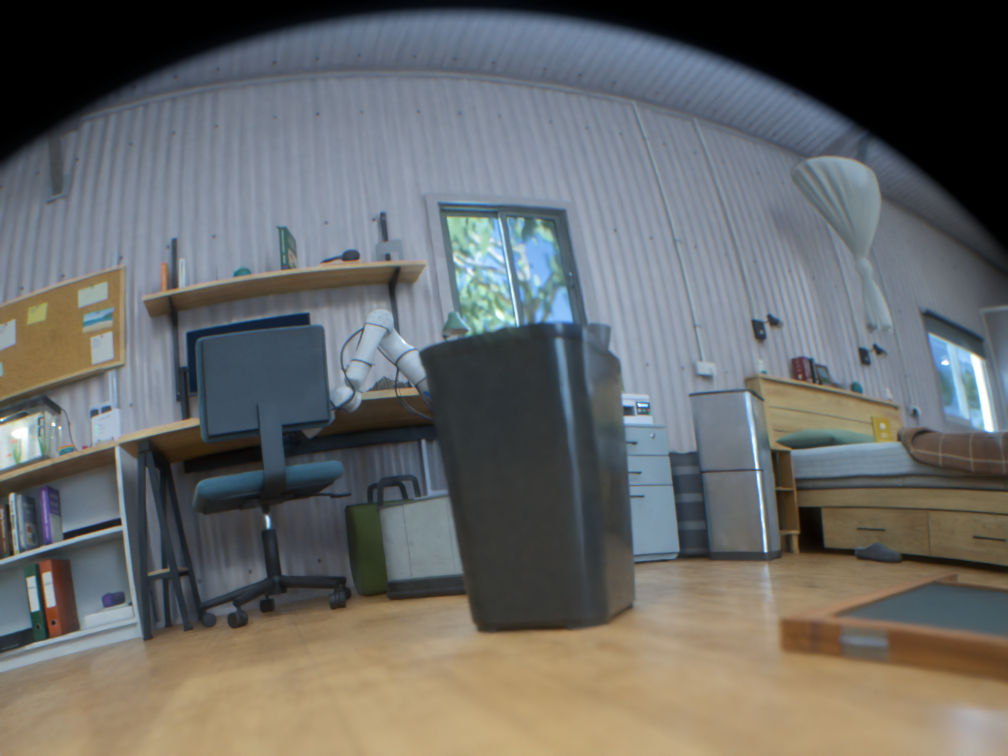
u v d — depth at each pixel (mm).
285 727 683
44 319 2178
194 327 2451
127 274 2262
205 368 1688
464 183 2516
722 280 2967
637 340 2966
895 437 3386
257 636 1631
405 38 1851
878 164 2582
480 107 2349
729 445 2452
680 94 2336
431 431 2790
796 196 2897
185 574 2669
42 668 1999
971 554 2090
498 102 2353
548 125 2461
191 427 2017
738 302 3026
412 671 887
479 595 1117
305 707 761
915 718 475
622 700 627
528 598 1081
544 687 712
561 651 904
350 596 2403
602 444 1024
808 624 738
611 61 2083
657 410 3108
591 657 842
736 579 1753
